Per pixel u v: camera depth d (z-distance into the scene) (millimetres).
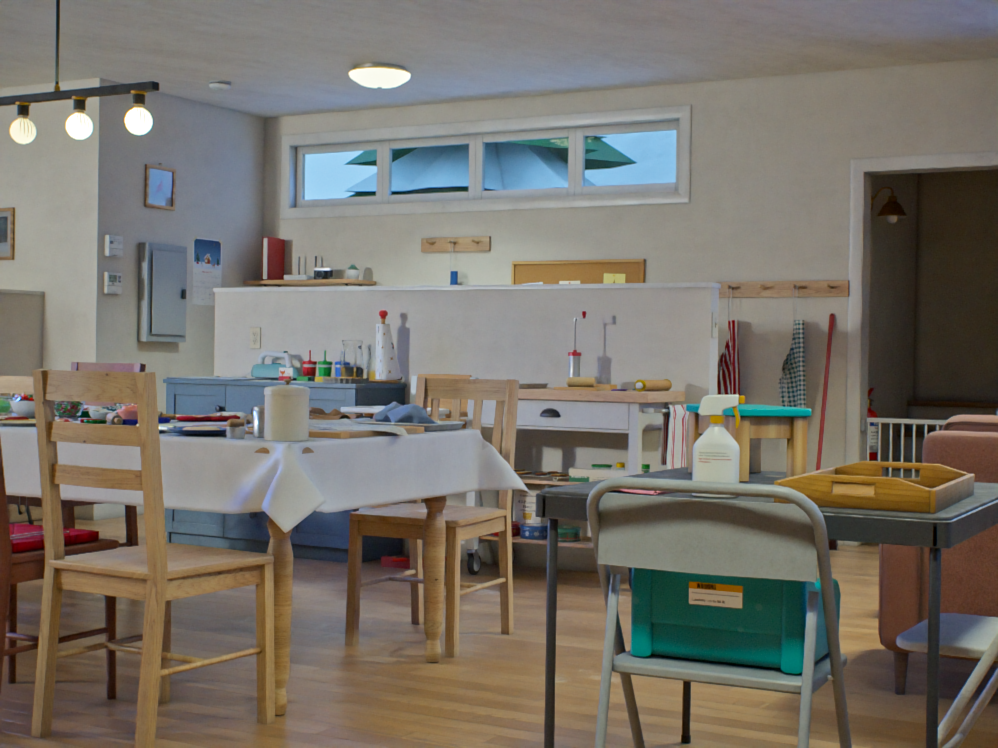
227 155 9470
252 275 9721
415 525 4860
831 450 7917
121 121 8612
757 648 2584
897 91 7740
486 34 7150
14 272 8787
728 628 2603
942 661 4846
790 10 6560
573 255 8677
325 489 3993
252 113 9624
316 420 4623
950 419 4367
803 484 2809
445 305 7130
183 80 8494
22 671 4469
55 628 3741
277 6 6644
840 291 7872
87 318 8495
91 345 8480
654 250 8422
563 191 8788
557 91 8648
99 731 3780
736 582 2595
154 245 8777
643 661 2645
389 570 6690
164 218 8955
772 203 8077
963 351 9321
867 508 2753
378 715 3996
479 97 8891
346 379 6904
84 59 7928
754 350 8129
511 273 8857
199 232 9243
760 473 3593
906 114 7717
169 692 4109
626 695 2804
